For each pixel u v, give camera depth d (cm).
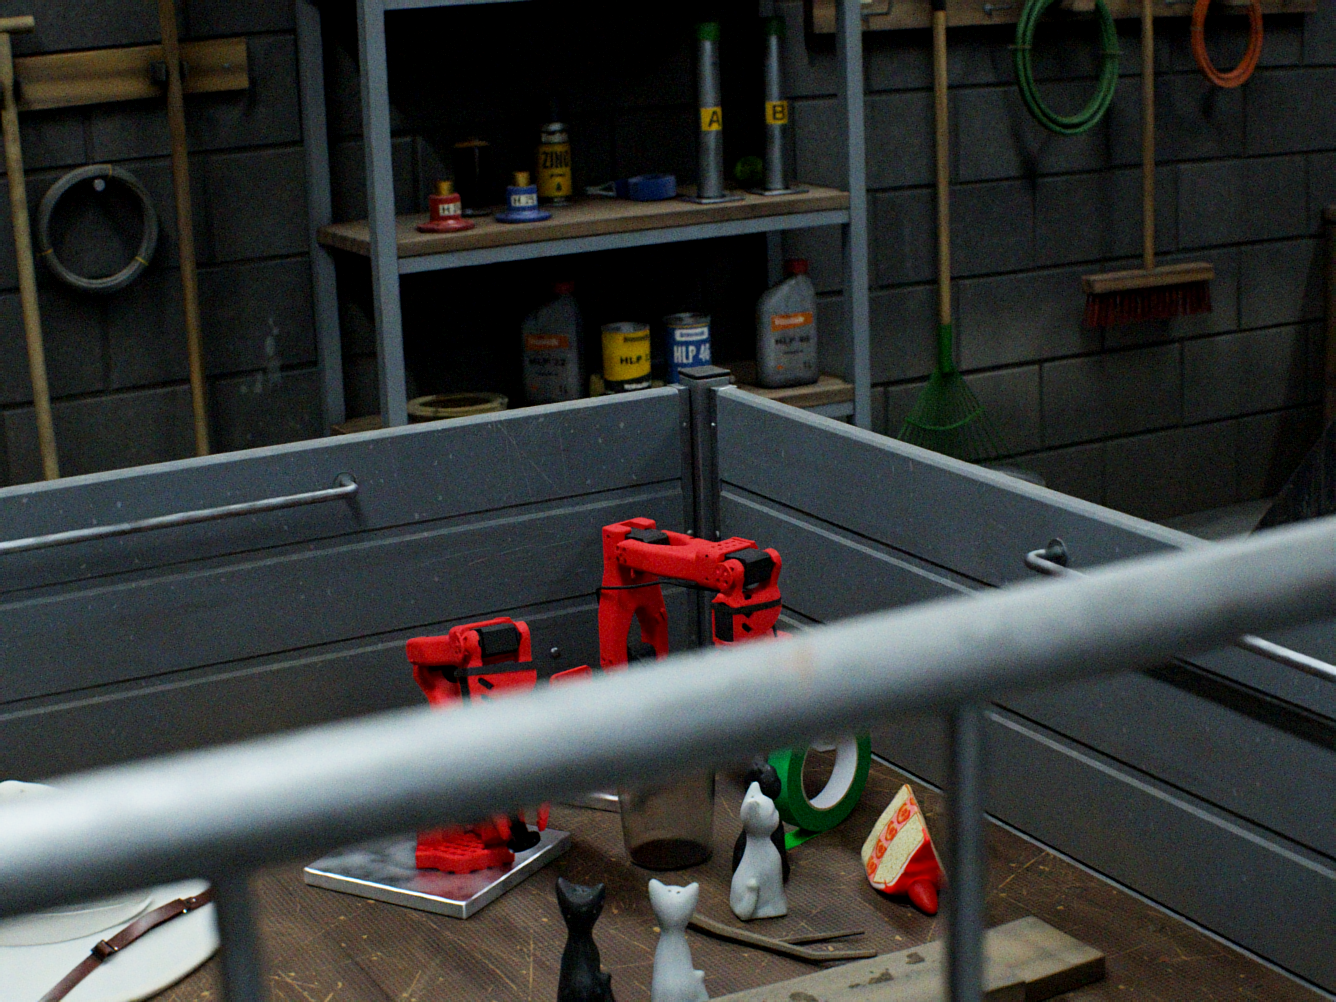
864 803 216.9
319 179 403.9
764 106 420.1
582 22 426.6
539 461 241.4
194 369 396.5
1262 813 177.7
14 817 49.7
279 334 410.6
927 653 60.4
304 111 401.6
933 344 479.9
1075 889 195.2
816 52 452.1
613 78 432.1
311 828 52.6
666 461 248.8
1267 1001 172.8
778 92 418.9
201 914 191.7
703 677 57.7
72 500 217.7
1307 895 174.2
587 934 174.4
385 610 236.3
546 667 246.8
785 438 235.1
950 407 485.4
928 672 60.4
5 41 370.5
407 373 424.3
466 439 236.8
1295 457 537.6
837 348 468.6
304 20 396.3
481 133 421.5
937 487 211.9
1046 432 499.1
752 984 180.7
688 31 438.2
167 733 227.3
